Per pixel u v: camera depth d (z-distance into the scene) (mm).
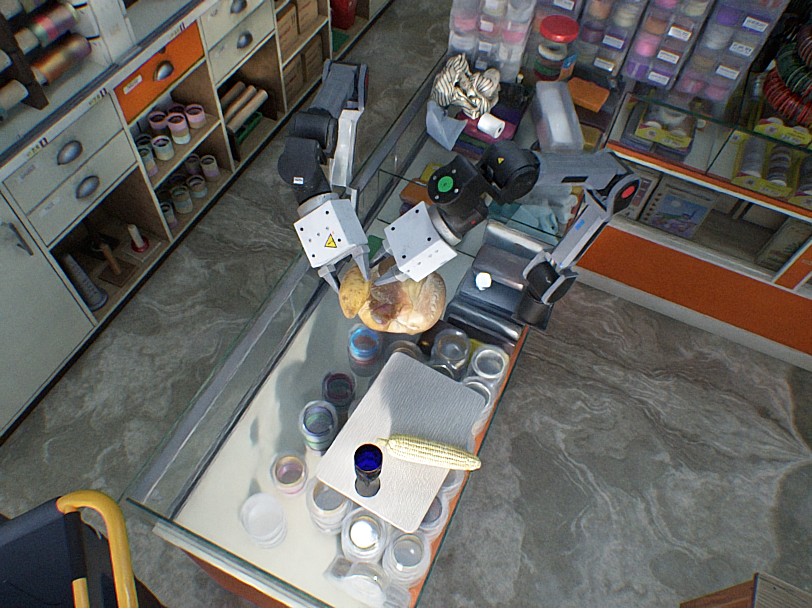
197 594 1900
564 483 2162
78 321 2186
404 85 3323
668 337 2527
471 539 2039
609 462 2215
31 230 1835
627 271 2504
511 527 2068
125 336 2380
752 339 2478
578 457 2218
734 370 2459
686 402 2367
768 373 2460
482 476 2158
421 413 1237
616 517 2107
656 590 1986
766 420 2345
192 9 2054
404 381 1274
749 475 2220
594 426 2289
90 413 2200
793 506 2166
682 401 2368
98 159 1973
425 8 3741
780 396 2406
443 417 1235
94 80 1824
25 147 1663
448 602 1930
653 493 2162
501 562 2004
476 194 865
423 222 928
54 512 960
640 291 2549
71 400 2223
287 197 2826
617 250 2440
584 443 2249
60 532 1091
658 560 2038
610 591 1976
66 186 1894
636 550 2051
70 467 2091
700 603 1831
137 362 2322
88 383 2263
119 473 2089
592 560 2025
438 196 851
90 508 2021
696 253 2292
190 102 2506
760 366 2476
